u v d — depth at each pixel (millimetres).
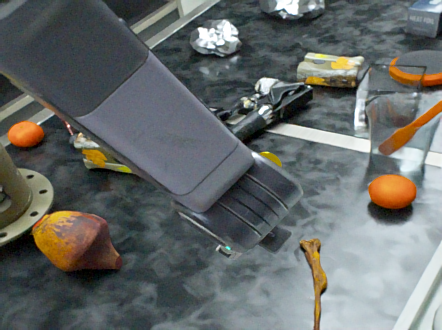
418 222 696
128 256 716
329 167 798
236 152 301
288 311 619
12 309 676
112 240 743
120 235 748
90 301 668
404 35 1061
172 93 263
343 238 691
